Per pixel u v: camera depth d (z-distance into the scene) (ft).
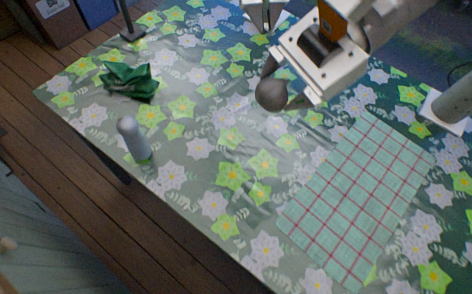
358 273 1.844
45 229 3.014
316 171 2.179
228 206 2.003
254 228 1.942
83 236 4.188
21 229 2.483
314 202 2.057
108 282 3.123
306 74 1.090
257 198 2.047
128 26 2.635
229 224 1.942
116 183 4.615
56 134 5.028
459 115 2.355
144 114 2.324
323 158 2.246
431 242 1.984
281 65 1.200
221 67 2.636
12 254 1.955
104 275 3.237
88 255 3.444
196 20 2.926
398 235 1.991
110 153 2.134
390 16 0.832
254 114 2.404
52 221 3.511
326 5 0.856
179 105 2.393
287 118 2.409
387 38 1.018
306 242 1.915
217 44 2.779
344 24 0.940
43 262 2.240
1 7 5.560
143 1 6.863
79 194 4.484
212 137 2.266
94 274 2.983
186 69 2.593
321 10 0.909
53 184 4.531
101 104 2.341
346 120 2.444
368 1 0.703
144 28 2.813
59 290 2.052
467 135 2.461
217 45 2.772
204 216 1.956
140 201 4.501
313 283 1.801
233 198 2.034
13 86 5.388
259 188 2.085
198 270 4.079
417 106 2.580
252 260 1.841
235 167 2.153
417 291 1.823
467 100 2.219
